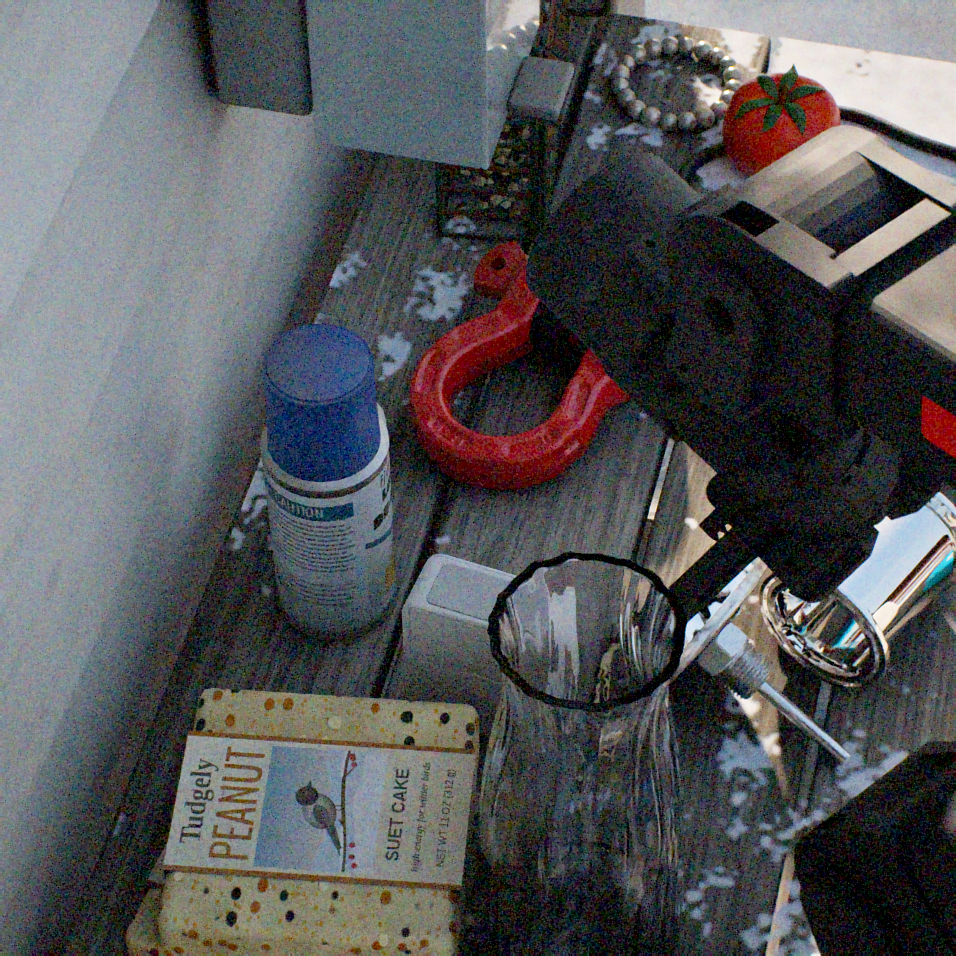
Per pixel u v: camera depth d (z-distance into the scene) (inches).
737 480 34.68
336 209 54.14
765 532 38.02
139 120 41.39
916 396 30.17
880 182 31.62
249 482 48.61
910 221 30.94
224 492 49.53
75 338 39.92
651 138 54.18
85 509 42.23
